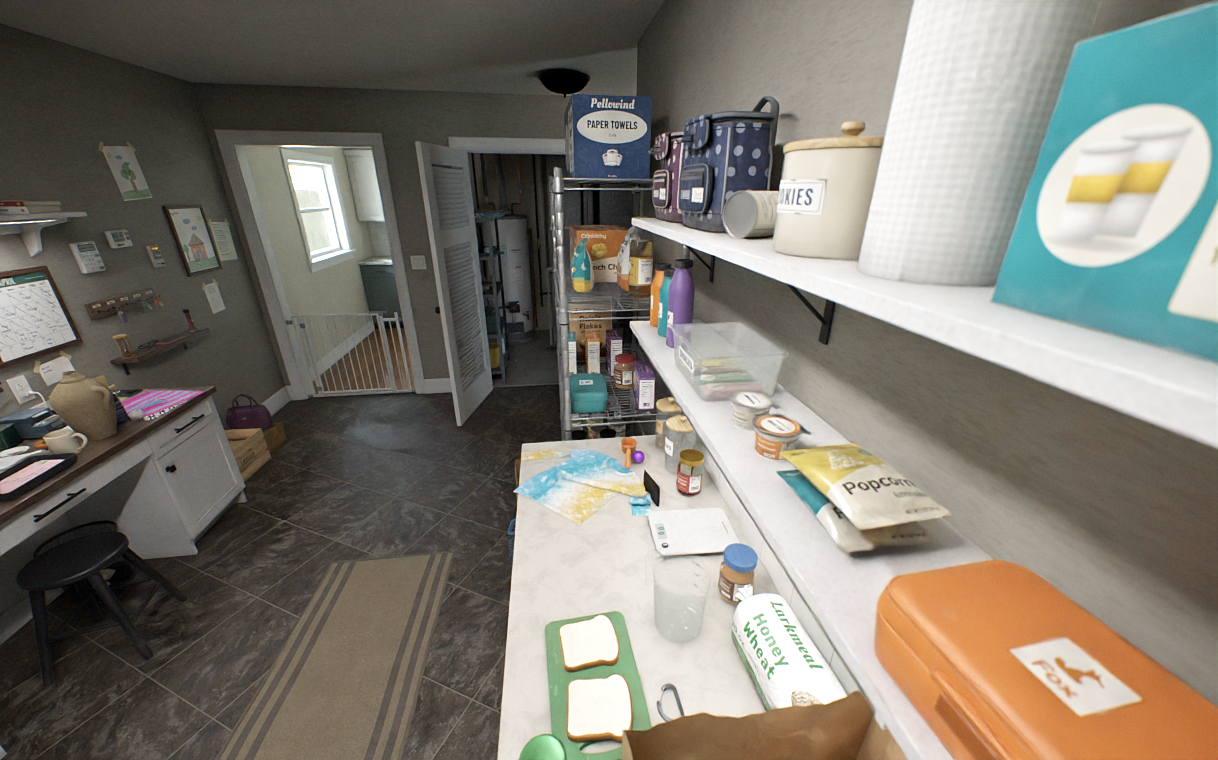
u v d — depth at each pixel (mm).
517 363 5059
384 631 1977
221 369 3315
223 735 1602
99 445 1933
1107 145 262
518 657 909
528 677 872
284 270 4180
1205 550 362
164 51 2461
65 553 1787
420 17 1949
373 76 2975
